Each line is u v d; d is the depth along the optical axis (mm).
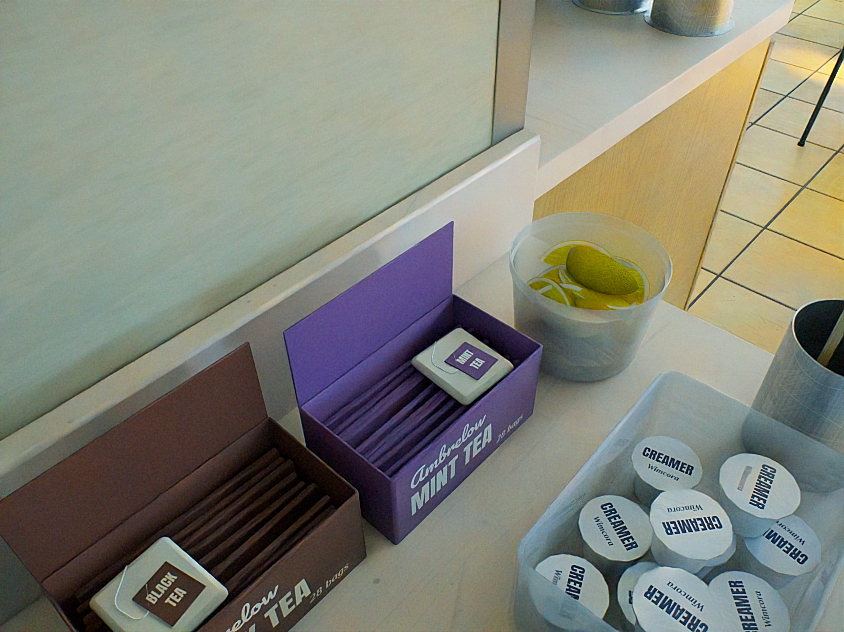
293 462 397
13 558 362
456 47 471
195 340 396
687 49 936
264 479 388
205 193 374
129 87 316
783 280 1979
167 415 340
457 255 554
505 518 424
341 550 376
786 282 1972
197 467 374
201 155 361
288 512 374
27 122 291
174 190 358
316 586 374
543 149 746
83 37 292
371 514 411
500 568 401
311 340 384
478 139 541
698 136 1043
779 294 1935
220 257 402
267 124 383
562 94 841
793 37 3262
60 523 321
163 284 381
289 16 362
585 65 902
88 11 288
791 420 409
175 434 350
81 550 339
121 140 325
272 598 344
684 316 554
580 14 1033
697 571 360
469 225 546
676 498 360
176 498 371
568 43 954
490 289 580
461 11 459
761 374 508
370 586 393
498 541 413
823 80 2921
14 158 293
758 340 1804
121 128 322
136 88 319
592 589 356
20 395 347
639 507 390
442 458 400
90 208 329
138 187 342
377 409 424
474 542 413
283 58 371
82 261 338
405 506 393
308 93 395
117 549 355
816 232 2144
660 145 947
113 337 372
